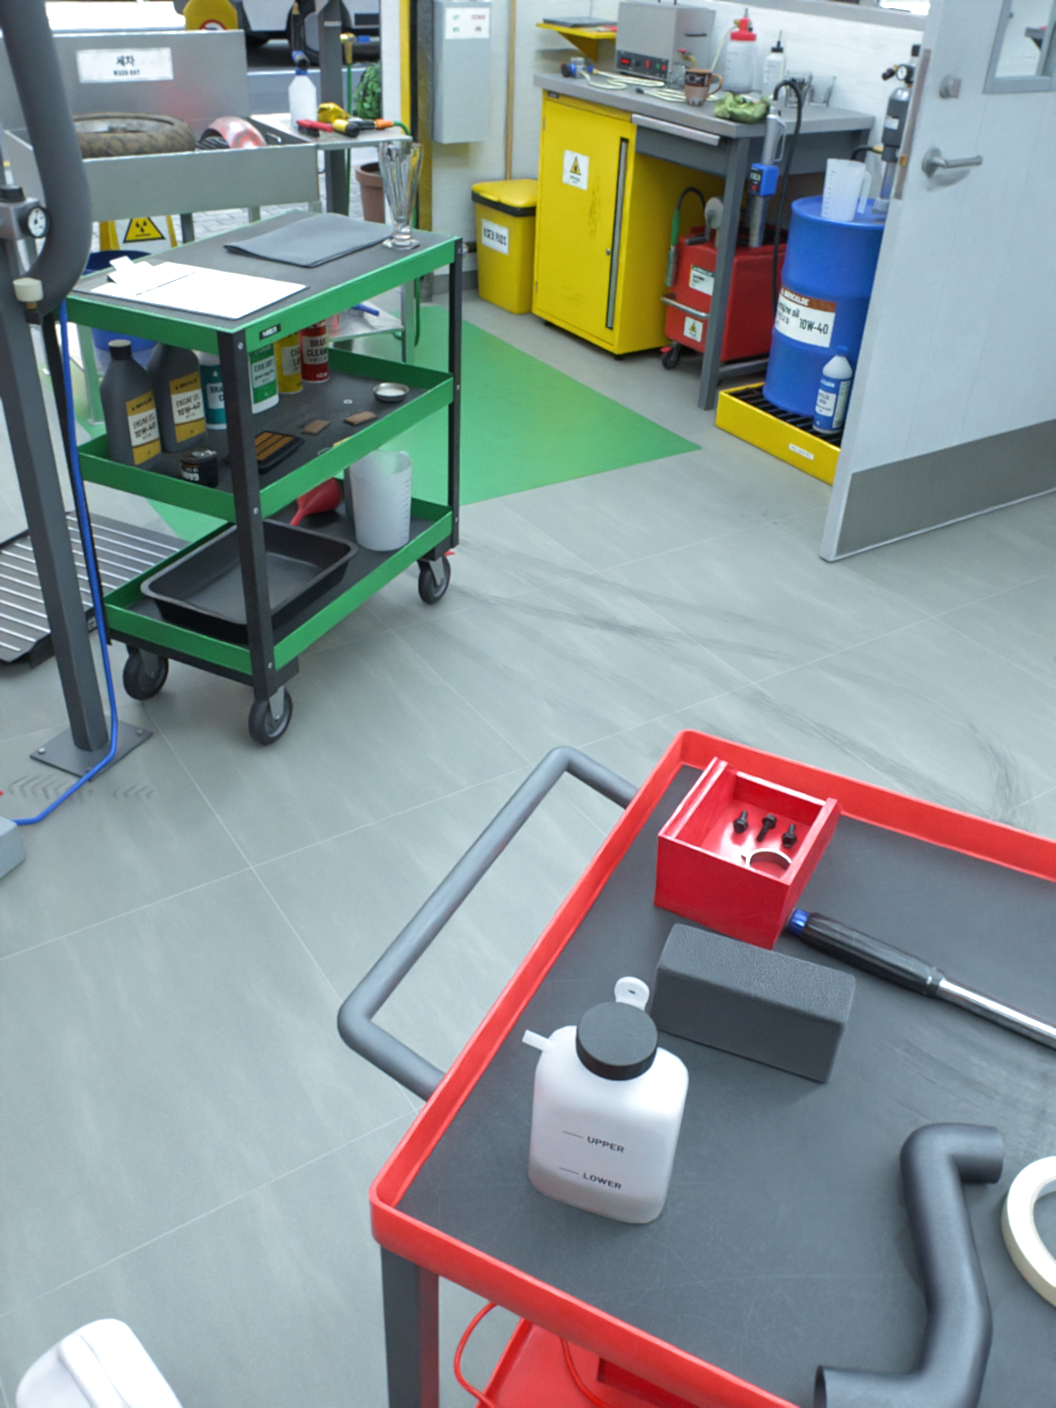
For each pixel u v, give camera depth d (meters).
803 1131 0.782
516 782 2.366
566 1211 0.728
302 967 1.944
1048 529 3.433
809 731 2.552
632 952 0.907
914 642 2.877
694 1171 0.754
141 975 1.915
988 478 3.406
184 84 3.917
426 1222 0.718
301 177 3.736
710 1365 0.620
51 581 2.158
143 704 2.529
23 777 2.312
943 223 2.775
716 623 2.910
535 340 4.636
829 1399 0.610
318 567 2.632
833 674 2.743
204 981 1.910
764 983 0.803
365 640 2.777
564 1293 0.649
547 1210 0.728
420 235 2.450
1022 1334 0.675
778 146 3.726
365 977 0.811
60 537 2.126
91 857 2.136
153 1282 1.500
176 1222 1.568
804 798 1.020
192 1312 1.471
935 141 2.629
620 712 2.581
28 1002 1.859
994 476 3.417
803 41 3.999
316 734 2.468
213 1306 1.478
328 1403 1.390
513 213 4.641
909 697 2.678
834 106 3.971
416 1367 0.786
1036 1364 0.661
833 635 2.887
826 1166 0.761
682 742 1.093
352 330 4.153
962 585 3.127
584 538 3.255
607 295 4.365
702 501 3.484
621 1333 0.638
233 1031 1.831
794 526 3.374
